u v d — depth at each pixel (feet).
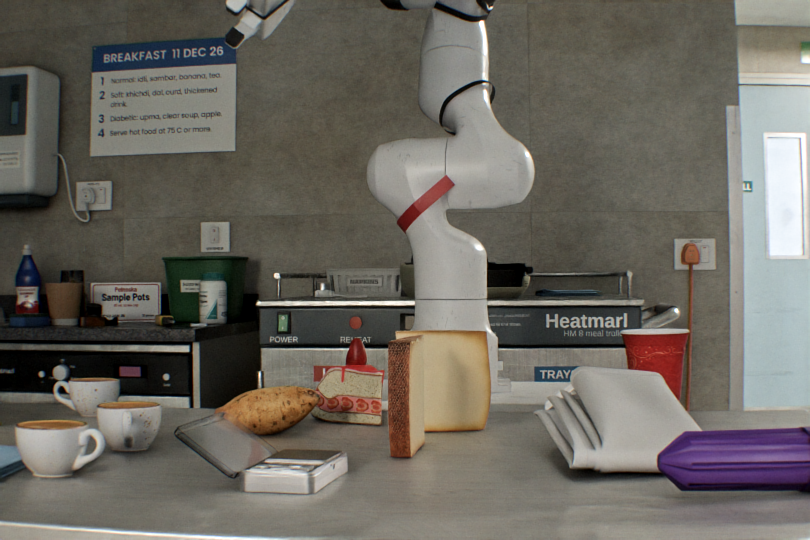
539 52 10.885
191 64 11.296
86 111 11.463
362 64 11.100
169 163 11.350
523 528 2.635
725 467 2.848
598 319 8.532
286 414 4.187
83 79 11.467
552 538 2.524
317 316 8.798
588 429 3.449
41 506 2.832
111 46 11.405
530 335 8.597
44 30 11.524
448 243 5.806
